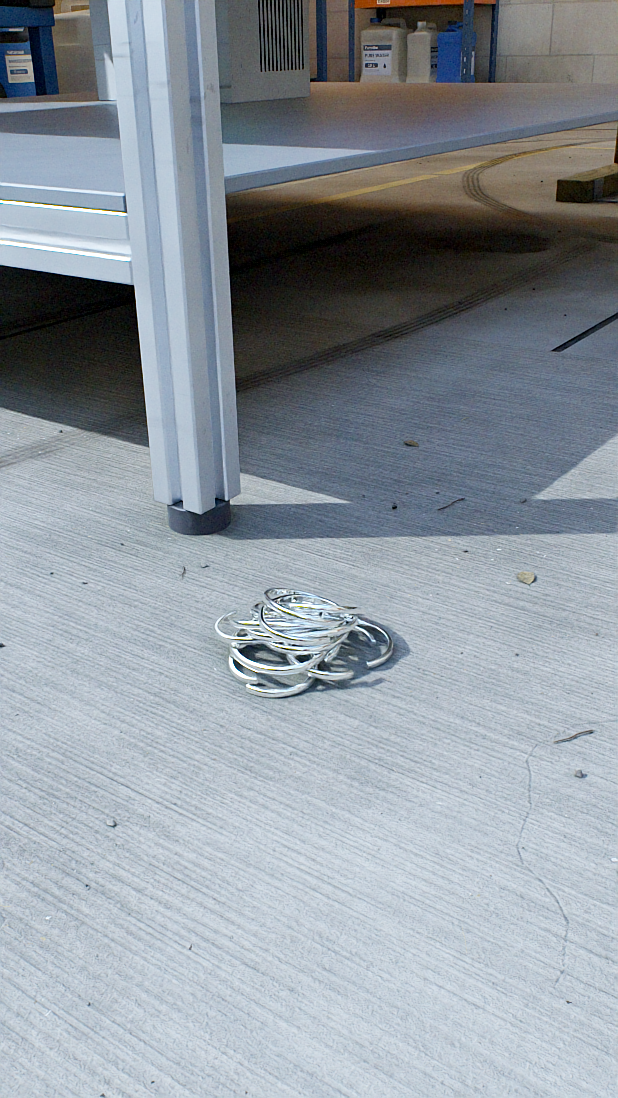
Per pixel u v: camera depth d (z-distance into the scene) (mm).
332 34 5599
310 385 1072
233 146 946
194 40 623
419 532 748
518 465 861
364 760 513
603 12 4781
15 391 1075
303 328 1284
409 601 657
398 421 966
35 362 1172
